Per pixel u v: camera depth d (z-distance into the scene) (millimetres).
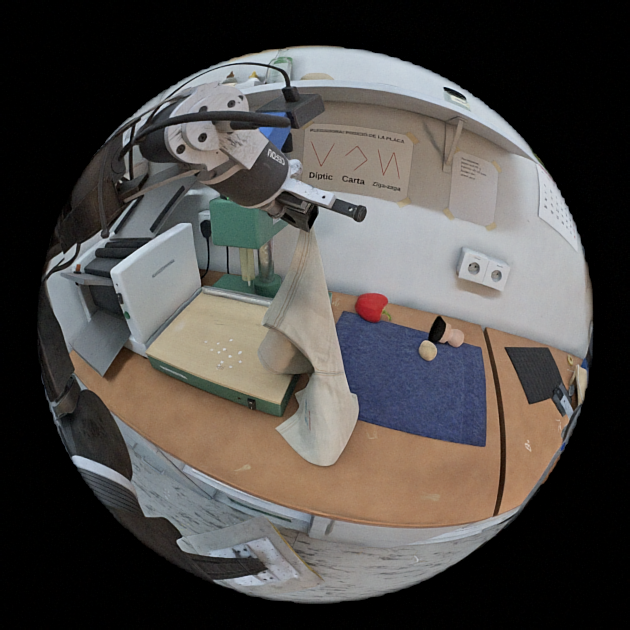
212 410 527
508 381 600
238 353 573
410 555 809
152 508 910
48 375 103
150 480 1060
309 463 453
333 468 446
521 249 601
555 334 693
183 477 776
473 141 465
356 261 822
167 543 119
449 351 687
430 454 461
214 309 692
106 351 545
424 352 639
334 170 663
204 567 163
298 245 304
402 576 667
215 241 551
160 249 561
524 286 664
